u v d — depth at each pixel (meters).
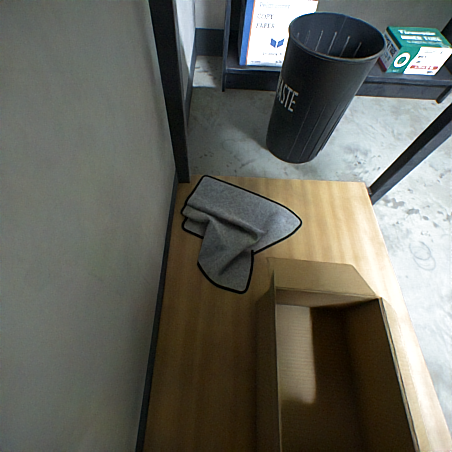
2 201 0.153
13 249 0.163
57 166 0.205
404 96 1.314
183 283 0.618
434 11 1.239
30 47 0.170
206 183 0.774
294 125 0.892
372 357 0.472
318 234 0.703
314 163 1.065
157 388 0.509
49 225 0.198
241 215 0.721
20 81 0.163
